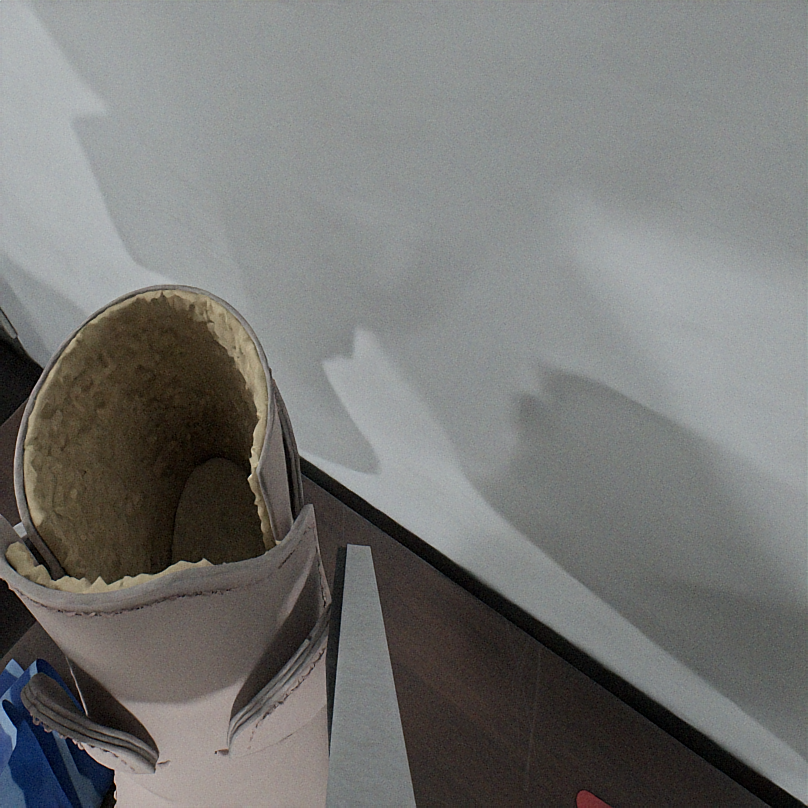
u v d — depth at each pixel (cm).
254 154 16.8
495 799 19.9
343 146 14.3
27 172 30.3
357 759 5.6
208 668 8.3
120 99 19.7
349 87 13.0
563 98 10.1
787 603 14.3
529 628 25.3
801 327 9.9
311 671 8.5
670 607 17.6
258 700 8.3
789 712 17.0
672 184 9.8
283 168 16.4
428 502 24.0
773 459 12.0
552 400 15.2
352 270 17.3
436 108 11.9
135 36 16.9
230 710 8.8
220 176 18.7
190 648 8.0
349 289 18.0
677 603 17.2
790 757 18.4
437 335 16.6
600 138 10.1
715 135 9.0
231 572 7.7
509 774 20.3
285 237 18.5
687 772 19.9
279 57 13.8
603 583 19.2
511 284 13.6
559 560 20.1
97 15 17.5
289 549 8.9
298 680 8.4
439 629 23.6
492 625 23.5
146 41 16.8
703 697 19.6
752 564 14.2
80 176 26.1
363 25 11.8
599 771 20.1
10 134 28.4
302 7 12.5
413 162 13.2
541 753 20.6
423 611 24.1
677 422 13.0
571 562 19.6
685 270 10.6
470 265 14.1
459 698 21.9
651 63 8.9
